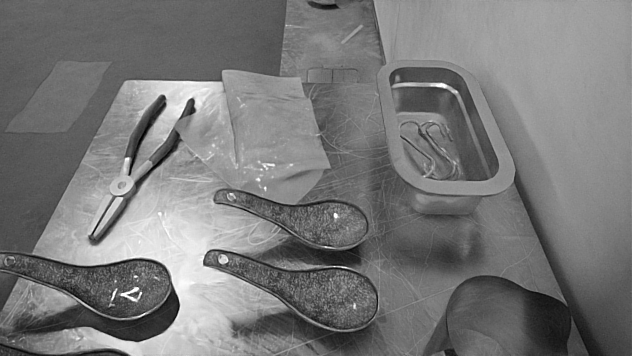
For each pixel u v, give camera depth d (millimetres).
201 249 405
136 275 380
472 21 609
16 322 359
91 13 2419
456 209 417
